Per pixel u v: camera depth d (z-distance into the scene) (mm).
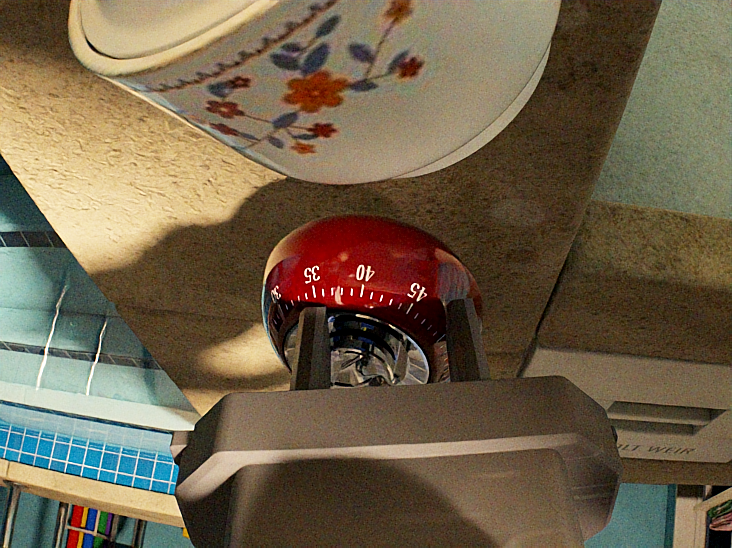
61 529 2209
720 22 510
